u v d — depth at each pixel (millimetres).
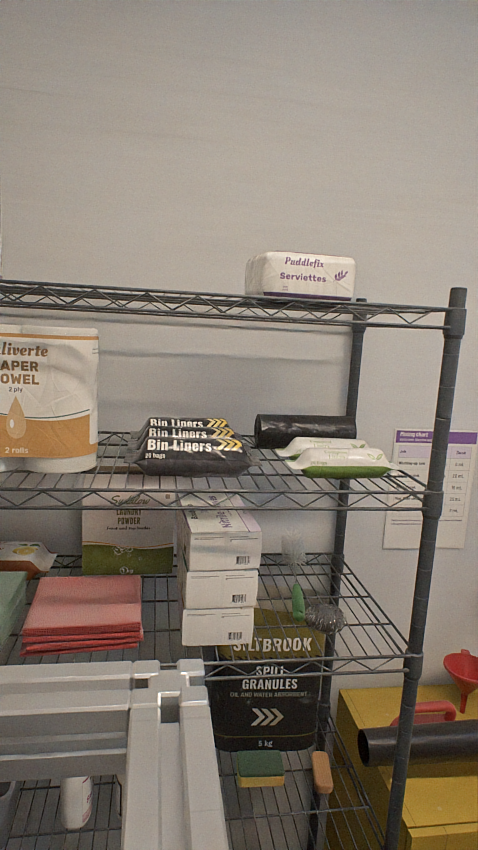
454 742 1127
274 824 1494
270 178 1182
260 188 1183
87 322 1183
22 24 1063
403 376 1309
